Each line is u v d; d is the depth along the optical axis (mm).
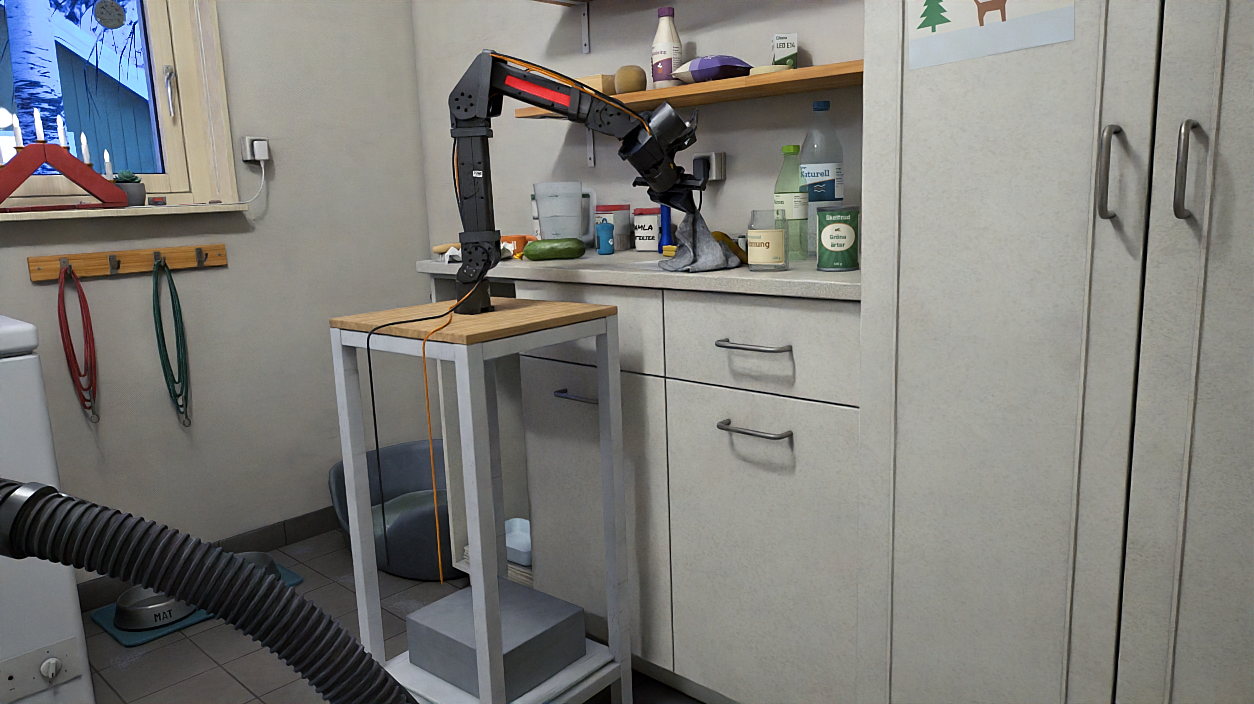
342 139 2715
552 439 1889
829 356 1381
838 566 1431
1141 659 1056
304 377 2699
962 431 1167
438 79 2808
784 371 1445
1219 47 907
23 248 2134
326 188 2692
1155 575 1031
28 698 1695
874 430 1257
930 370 1184
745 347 1441
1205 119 928
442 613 1692
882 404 1242
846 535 1411
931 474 1207
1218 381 956
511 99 2579
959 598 1207
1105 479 1052
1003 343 1111
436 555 2376
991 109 1077
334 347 1575
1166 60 943
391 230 2872
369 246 2819
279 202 2589
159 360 2387
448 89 2780
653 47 2001
